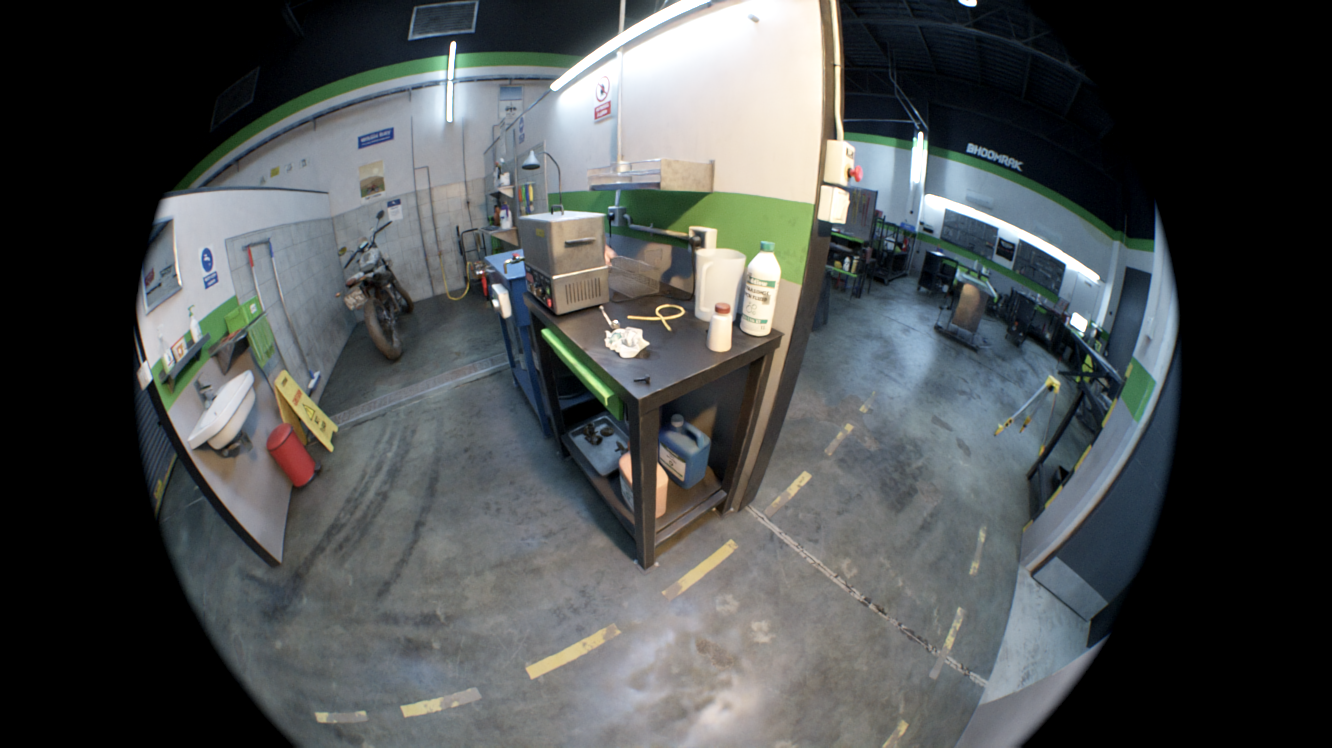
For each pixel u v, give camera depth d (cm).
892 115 501.4
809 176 61.7
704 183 84.5
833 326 311.7
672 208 103.5
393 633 63.6
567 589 98.0
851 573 98.2
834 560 104.9
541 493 136.2
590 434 141.1
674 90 80.2
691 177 80.8
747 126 68.1
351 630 55.1
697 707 61.0
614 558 111.1
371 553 89.9
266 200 85.5
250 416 74.6
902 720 36.3
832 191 59.9
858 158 644.3
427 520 113.4
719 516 128.3
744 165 74.6
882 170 605.8
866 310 367.2
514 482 140.1
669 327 85.2
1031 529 74.1
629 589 100.0
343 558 81.5
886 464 147.7
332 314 237.9
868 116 556.3
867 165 633.5
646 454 70.1
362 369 220.8
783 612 89.1
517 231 274.9
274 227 106.0
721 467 129.7
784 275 78.6
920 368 240.6
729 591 98.8
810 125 55.1
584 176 143.9
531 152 132.9
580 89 119.7
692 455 110.5
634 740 50.2
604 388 69.4
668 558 111.8
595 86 109.5
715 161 81.5
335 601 61.9
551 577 101.5
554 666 71.3
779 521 124.8
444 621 76.2
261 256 92.6
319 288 206.0
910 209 564.9
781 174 67.3
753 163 72.2
